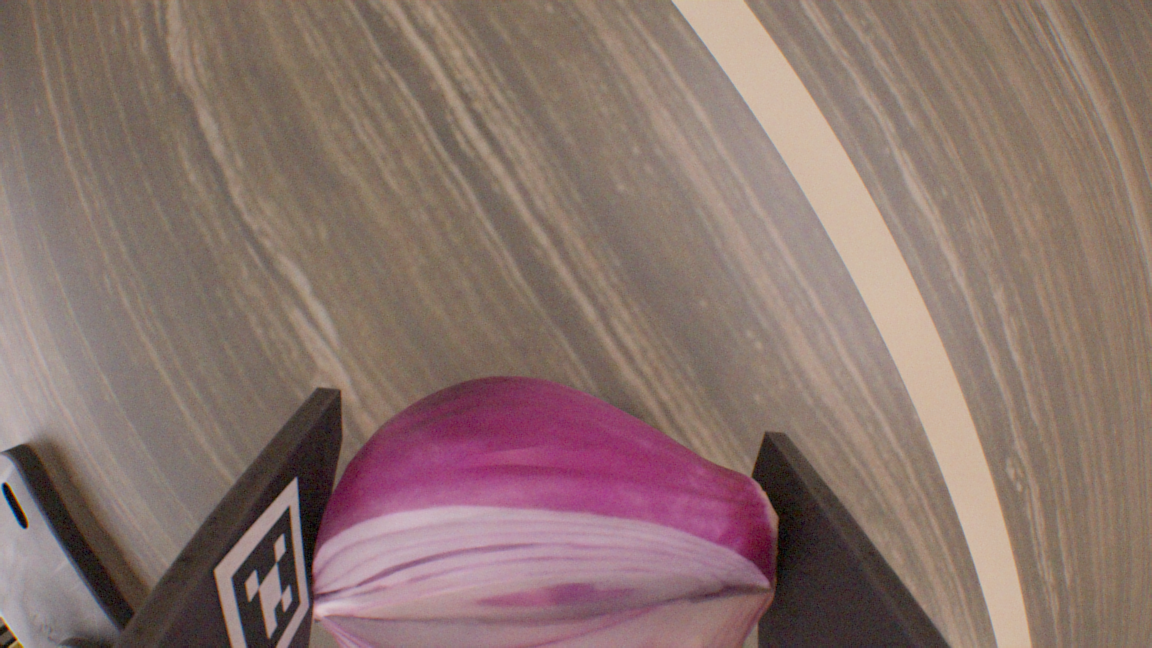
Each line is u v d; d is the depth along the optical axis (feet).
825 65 0.378
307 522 0.244
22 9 0.295
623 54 0.365
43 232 0.331
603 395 0.389
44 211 0.329
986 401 0.424
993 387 0.423
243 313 0.359
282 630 0.204
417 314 0.372
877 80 0.383
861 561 0.201
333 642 0.392
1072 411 0.440
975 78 0.391
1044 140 0.405
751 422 0.402
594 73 0.365
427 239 0.367
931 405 0.416
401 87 0.354
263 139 0.347
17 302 0.333
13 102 0.309
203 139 0.342
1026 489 0.443
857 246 0.395
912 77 0.385
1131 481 0.472
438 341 0.375
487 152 0.364
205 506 0.370
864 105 0.384
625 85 0.367
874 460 0.416
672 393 0.393
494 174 0.366
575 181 0.372
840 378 0.405
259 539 0.186
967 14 0.384
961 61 0.388
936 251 0.403
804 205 0.388
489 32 0.355
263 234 0.355
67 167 0.328
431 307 0.372
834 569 0.219
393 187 0.361
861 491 0.418
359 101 0.352
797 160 0.383
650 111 0.371
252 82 0.341
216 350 0.360
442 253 0.369
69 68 0.316
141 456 0.361
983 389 0.422
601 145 0.371
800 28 0.373
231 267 0.355
